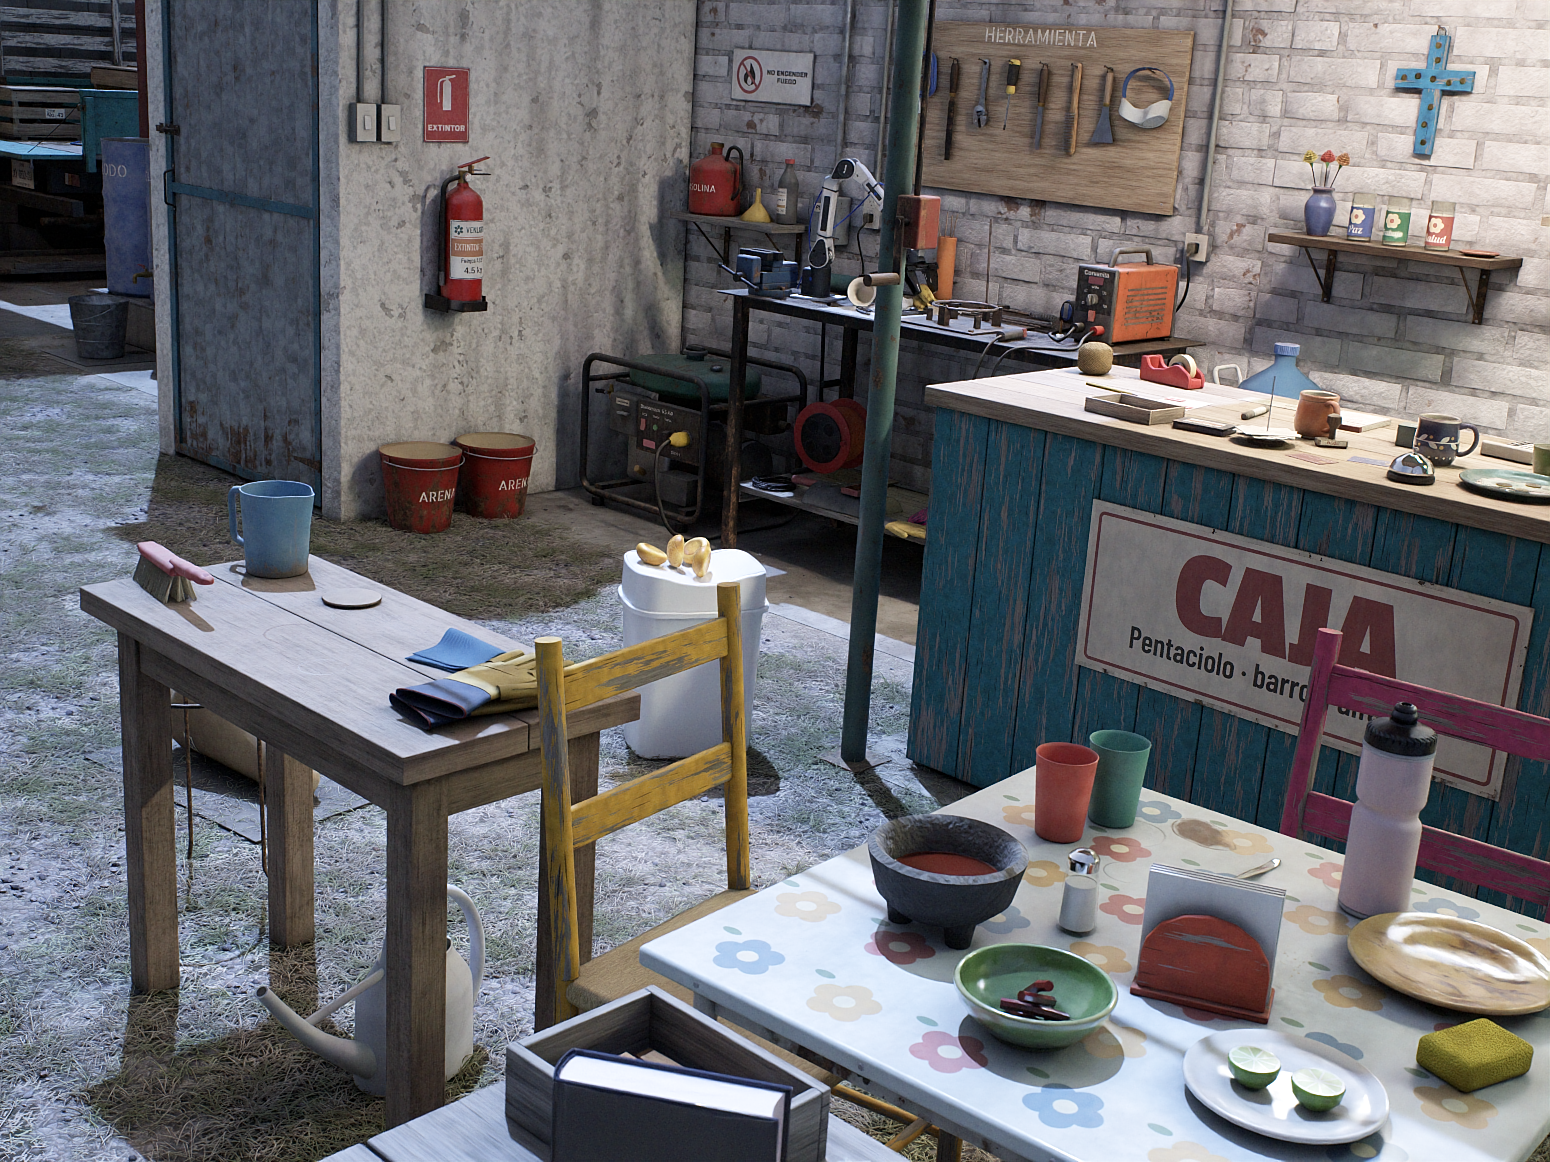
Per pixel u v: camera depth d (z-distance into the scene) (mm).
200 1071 2815
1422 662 3270
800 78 6246
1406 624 3281
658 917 3411
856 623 4123
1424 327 4826
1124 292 5038
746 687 4175
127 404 7626
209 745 3859
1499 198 4634
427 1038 2461
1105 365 4232
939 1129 2465
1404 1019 1717
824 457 5990
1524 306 4631
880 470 4019
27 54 11776
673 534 5992
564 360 6497
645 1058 1440
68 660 4566
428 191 5918
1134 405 3837
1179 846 2075
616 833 3764
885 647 5073
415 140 5836
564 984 2292
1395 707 1879
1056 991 1691
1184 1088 1575
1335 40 4876
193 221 6371
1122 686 3751
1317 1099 1522
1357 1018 1714
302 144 5814
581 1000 2278
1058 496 3790
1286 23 4968
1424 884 2016
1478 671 3199
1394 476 3290
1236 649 3538
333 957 3187
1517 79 4556
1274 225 5090
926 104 3784
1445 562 3217
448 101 5885
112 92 10379
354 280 5798
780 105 6341
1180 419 3677
